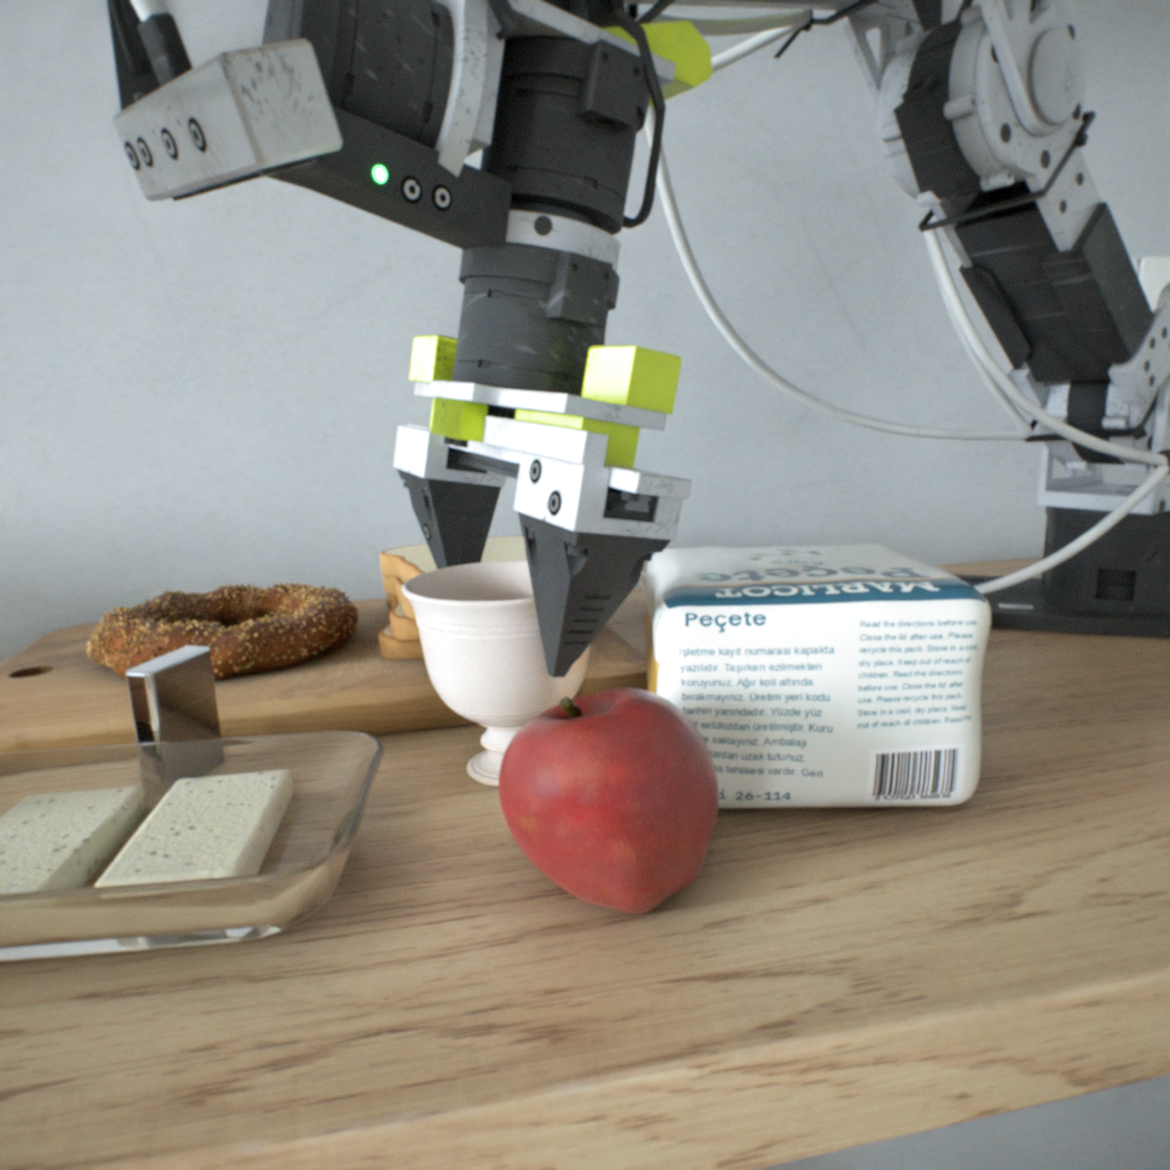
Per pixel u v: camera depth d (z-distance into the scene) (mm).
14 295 582
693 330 682
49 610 629
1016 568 739
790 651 293
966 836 292
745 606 295
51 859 257
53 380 598
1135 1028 222
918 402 735
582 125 287
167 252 596
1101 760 348
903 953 232
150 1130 182
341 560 664
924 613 289
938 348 728
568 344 304
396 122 262
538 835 241
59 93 563
